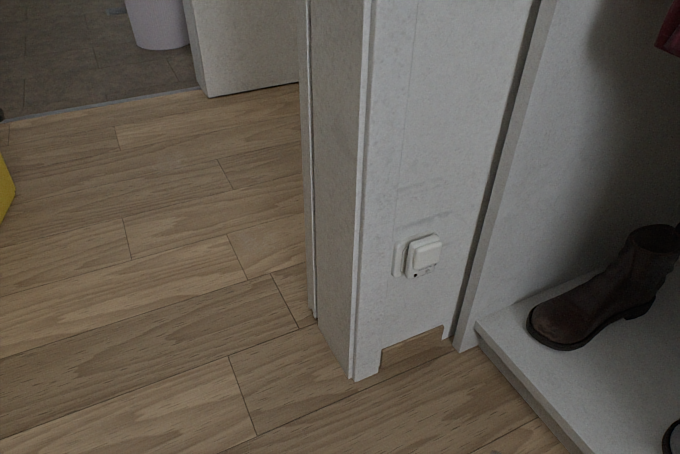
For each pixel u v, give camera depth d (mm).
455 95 661
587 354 911
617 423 806
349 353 922
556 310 923
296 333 1063
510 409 931
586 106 730
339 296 880
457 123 694
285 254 1259
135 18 2302
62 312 1099
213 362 1002
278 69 2021
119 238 1298
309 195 879
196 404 929
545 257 950
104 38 2504
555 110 703
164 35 2343
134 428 890
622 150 847
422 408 930
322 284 958
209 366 995
